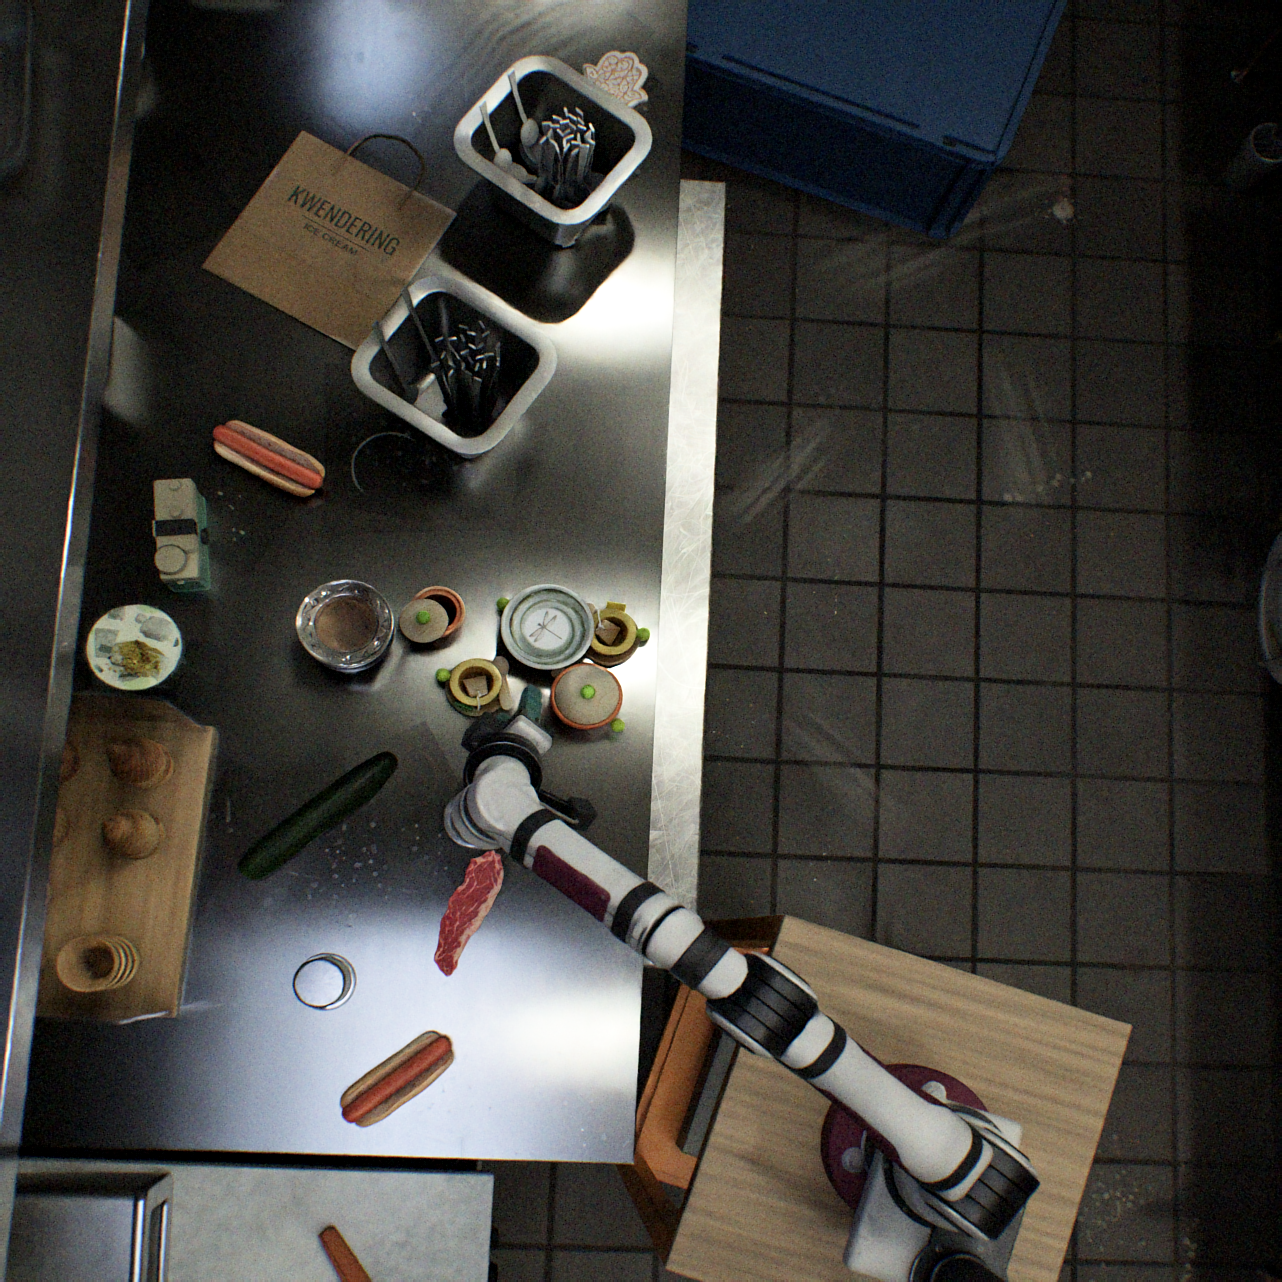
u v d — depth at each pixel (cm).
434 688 189.5
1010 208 305.5
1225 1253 274.3
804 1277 177.8
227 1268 176.5
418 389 195.4
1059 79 311.1
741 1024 135.6
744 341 296.9
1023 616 291.5
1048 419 298.7
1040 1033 184.4
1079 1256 272.5
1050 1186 181.5
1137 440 299.2
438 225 199.4
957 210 293.9
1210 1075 279.4
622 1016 184.4
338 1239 176.3
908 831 283.1
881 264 301.6
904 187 291.8
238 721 187.1
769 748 283.8
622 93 203.6
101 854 181.4
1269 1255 274.8
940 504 294.1
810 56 273.0
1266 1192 276.6
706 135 297.8
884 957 184.7
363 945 183.7
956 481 295.2
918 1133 143.7
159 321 194.8
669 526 200.9
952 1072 182.9
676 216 202.2
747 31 272.9
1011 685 289.1
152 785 180.7
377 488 193.2
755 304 298.3
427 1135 180.6
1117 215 306.9
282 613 189.7
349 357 195.8
